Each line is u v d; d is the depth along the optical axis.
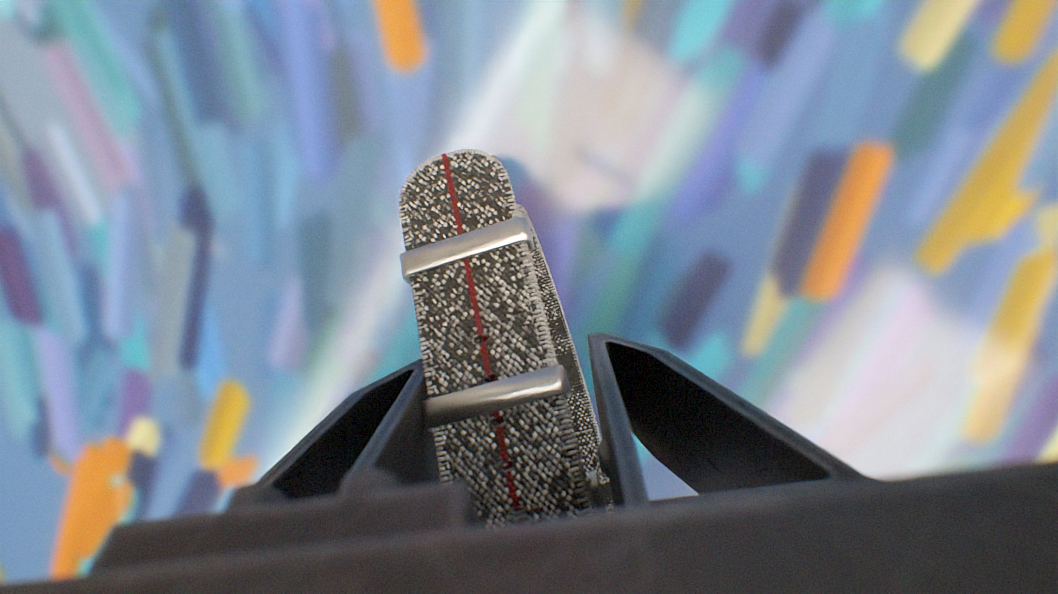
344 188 0.125
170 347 0.136
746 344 0.127
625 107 0.117
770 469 0.071
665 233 0.122
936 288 0.121
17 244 0.133
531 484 0.078
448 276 0.090
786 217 0.120
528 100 0.118
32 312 0.136
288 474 0.076
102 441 0.143
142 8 0.119
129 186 0.128
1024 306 0.121
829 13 0.110
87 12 0.120
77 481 0.147
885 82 0.113
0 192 0.130
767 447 0.070
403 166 0.123
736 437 0.074
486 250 0.089
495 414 0.082
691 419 0.081
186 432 0.141
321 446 0.080
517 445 0.079
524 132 0.119
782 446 0.067
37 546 0.152
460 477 0.080
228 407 0.139
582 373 0.131
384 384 0.088
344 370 0.134
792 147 0.116
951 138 0.114
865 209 0.118
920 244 0.119
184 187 0.127
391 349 0.132
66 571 0.153
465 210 0.093
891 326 0.124
